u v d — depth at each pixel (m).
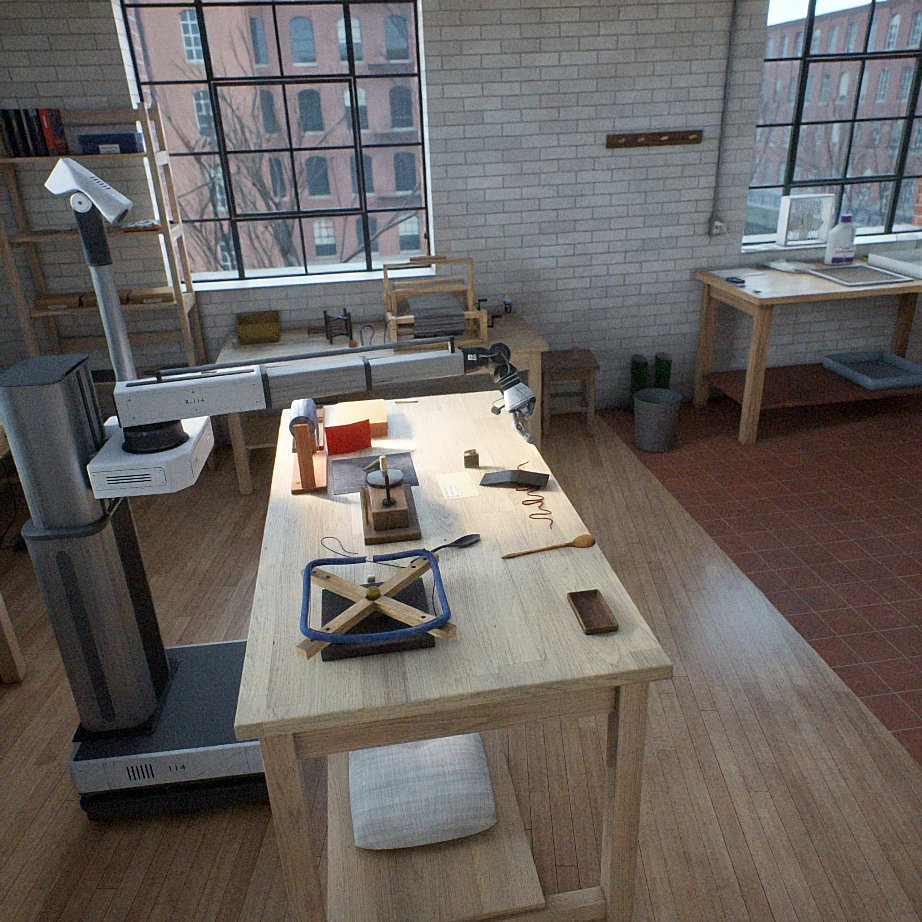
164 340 4.398
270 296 4.413
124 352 2.034
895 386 4.539
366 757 1.979
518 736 2.442
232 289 4.365
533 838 2.102
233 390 1.946
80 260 4.183
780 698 2.554
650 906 1.915
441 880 1.779
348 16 4.098
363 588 1.592
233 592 3.251
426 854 1.842
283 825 1.481
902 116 4.783
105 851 2.124
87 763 2.083
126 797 2.150
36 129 3.665
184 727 2.186
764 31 4.262
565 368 4.431
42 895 2.013
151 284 4.287
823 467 4.120
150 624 2.236
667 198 4.545
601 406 5.024
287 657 1.495
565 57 4.155
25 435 1.822
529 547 1.834
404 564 1.786
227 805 2.245
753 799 2.193
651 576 3.236
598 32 4.132
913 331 5.162
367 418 2.516
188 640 2.963
